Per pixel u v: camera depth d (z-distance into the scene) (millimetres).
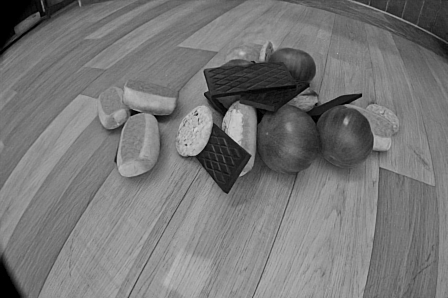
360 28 950
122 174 364
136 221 347
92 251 304
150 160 364
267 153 365
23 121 500
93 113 509
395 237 333
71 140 451
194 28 824
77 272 276
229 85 395
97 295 260
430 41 909
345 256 319
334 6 1045
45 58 793
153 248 322
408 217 355
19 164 398
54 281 255
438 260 294
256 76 416
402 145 468
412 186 397
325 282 295
